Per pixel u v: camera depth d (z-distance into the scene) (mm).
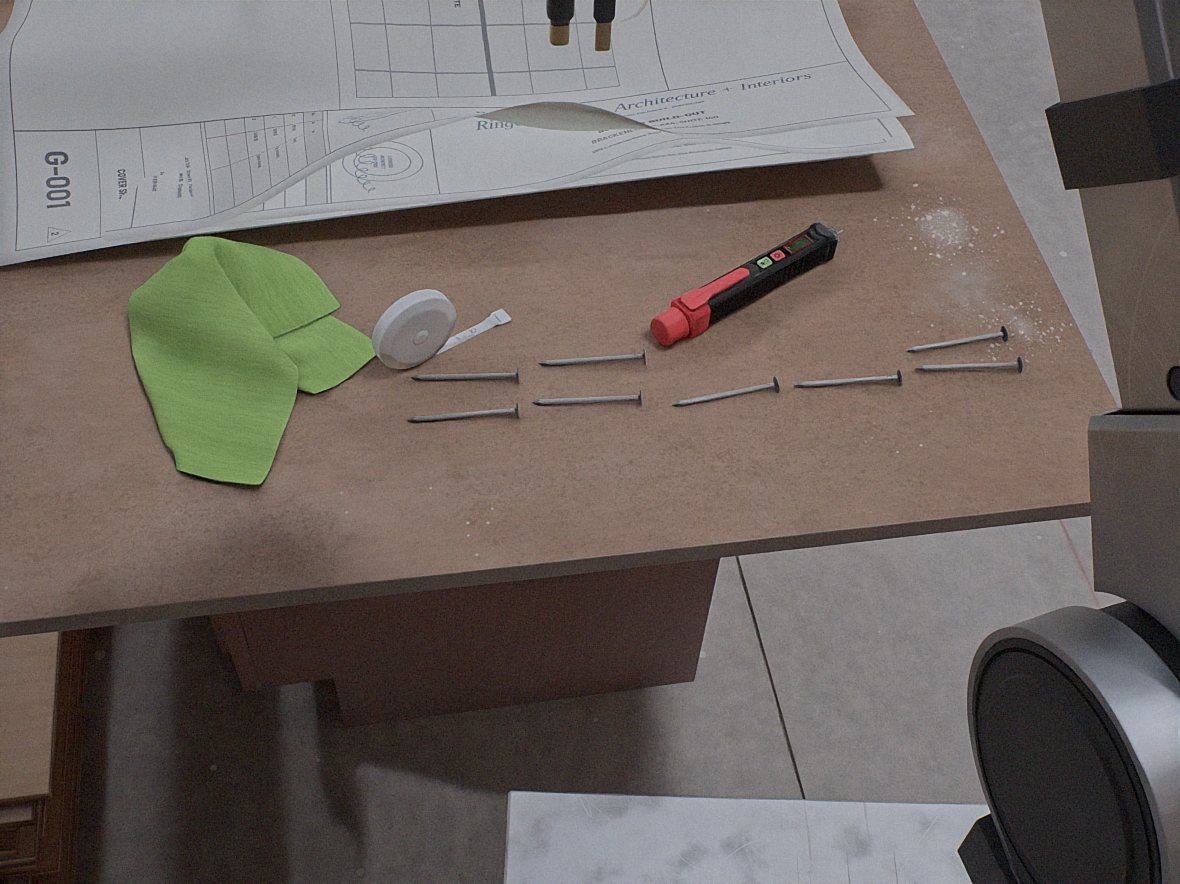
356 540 768
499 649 1488
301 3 987
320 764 1542
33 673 1266
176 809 1503
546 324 873
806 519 789
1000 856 278
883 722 1602
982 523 805
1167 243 223
